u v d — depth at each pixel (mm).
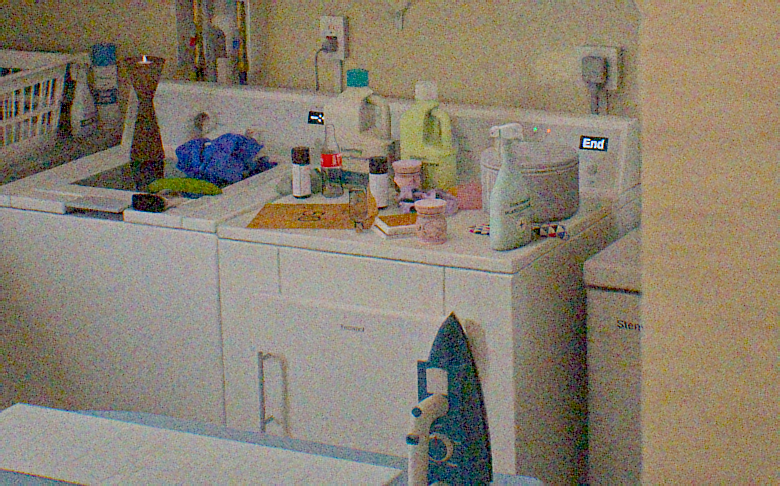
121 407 4674
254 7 5228
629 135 4634
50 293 4720
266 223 4424
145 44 5486
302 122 5026
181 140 5179
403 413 4224
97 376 4693
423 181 4643
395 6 5095
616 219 4580
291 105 5050
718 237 1049
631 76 4819
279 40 5277
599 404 4324
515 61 4960
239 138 5007
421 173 4642
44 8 5632
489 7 4970
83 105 5341
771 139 1027
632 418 4292
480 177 4765
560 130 4694
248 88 5147
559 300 4311
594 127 4657
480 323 4144
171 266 4537
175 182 4698
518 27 4941
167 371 4592
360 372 4259
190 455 3133
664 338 1073
